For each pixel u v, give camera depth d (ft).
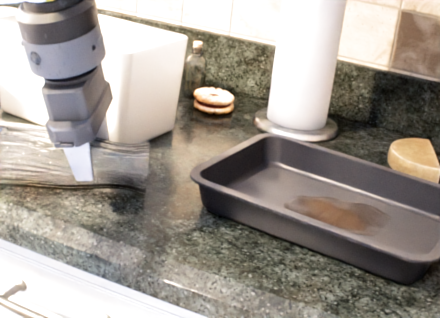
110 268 2.543
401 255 2.410
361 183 3.179
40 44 2.433
